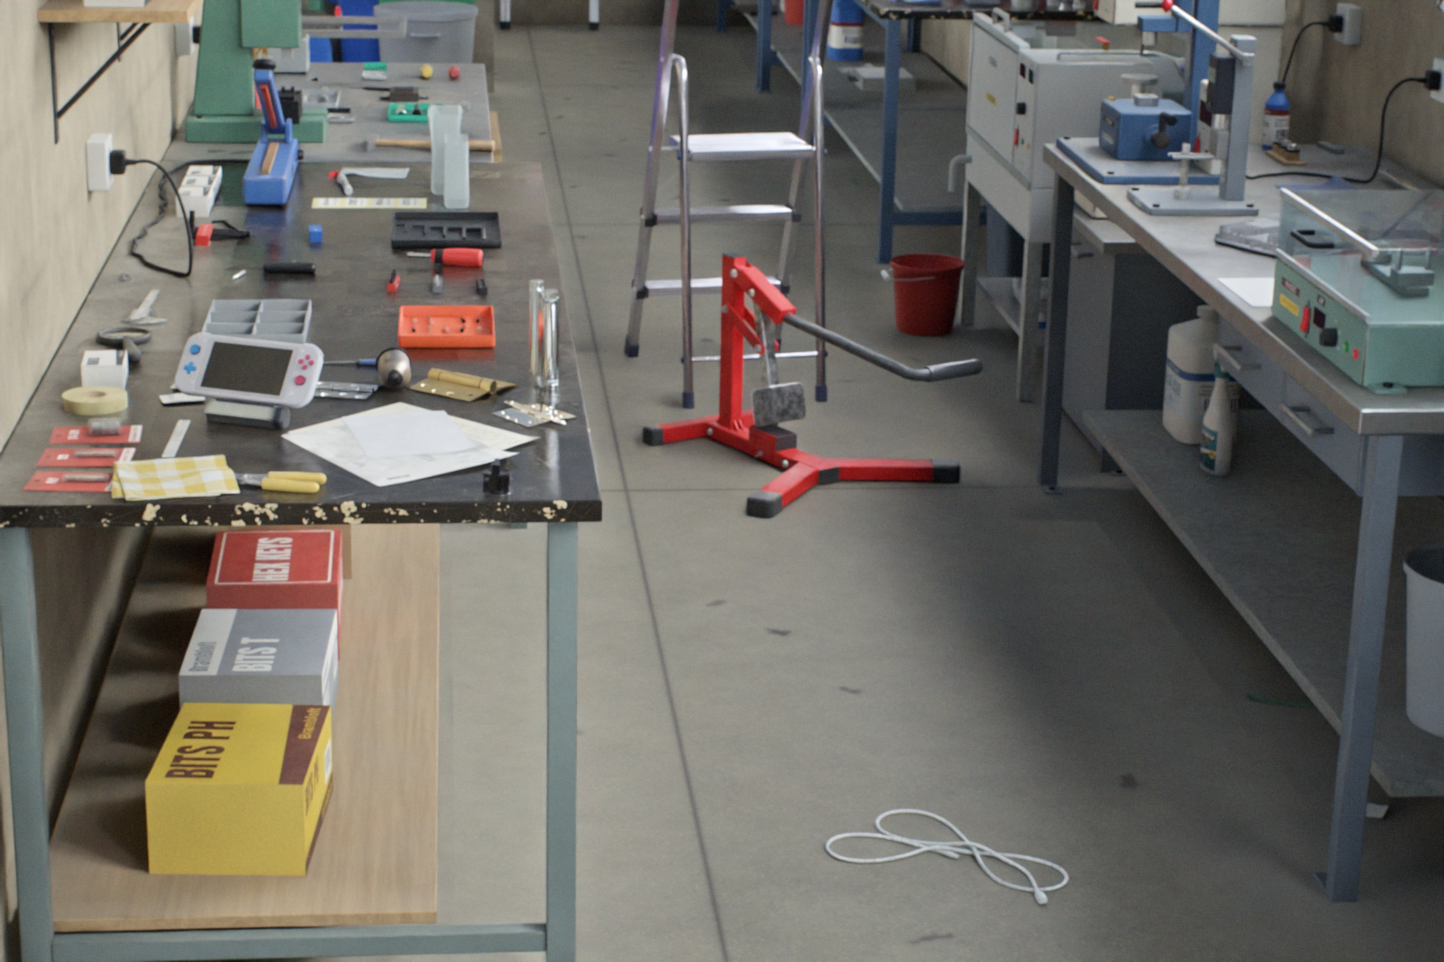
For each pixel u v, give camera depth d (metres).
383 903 3.754
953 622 5.439
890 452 6.584
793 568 5.738
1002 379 7.267
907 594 5.595
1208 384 5.988
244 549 4.762
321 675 4.194
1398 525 5.499
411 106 6.384
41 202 4.059
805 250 8.776
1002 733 4.885
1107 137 5.896
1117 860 4.380
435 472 3.603
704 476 6.362
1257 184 5.703
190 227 4.975
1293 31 6.765
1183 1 5.803
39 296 4.031
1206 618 5.492
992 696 5.057
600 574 5.676
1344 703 4.182
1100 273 6.444
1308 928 4.159
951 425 6.824
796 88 12.003
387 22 8.219
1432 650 4.377
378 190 5.452
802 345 7.578
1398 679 4.666
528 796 4.576
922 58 11.707
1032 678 5.151
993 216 8.320
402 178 5.578
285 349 3.808
